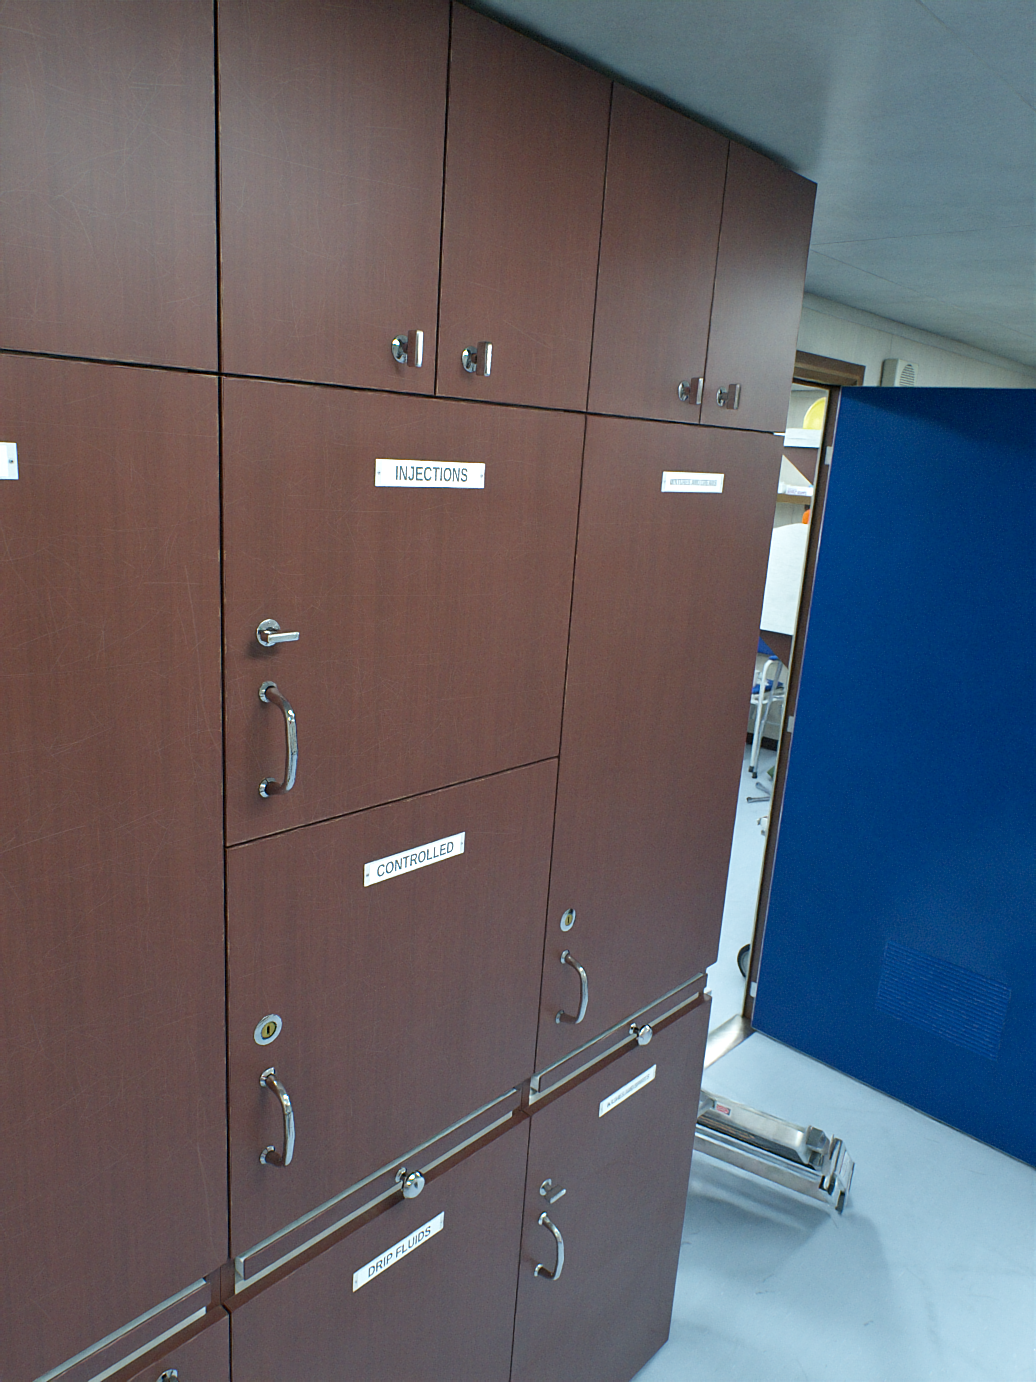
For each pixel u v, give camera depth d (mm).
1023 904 2551
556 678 1241
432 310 973
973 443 2477
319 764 995
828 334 2576
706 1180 2514
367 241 901
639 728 1403
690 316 1278
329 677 980
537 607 1185
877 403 2627
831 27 954
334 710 993
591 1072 1527
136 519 801
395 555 1007
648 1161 1722
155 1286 989
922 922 2744
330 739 998
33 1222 873
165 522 820
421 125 916
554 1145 1483
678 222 1219
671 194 1197
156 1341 1031
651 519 1314
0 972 801
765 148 1339
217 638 879
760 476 1492
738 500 1461
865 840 2826
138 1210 953
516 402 1084
